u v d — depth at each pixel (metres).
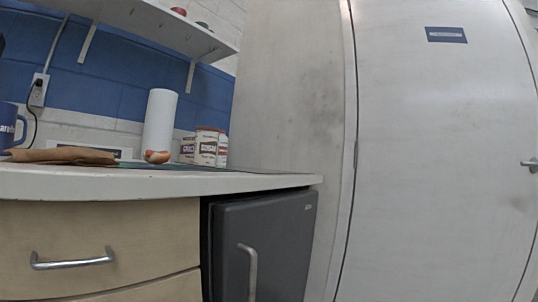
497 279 0.338
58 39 0.350
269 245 0.484
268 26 1.080
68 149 0.208
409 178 0.640
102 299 0.178
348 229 0.774
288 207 0.555
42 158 0.155
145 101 0.743
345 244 0.762
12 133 0.144
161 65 0.781
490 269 0.374
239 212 0.388
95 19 0.430
